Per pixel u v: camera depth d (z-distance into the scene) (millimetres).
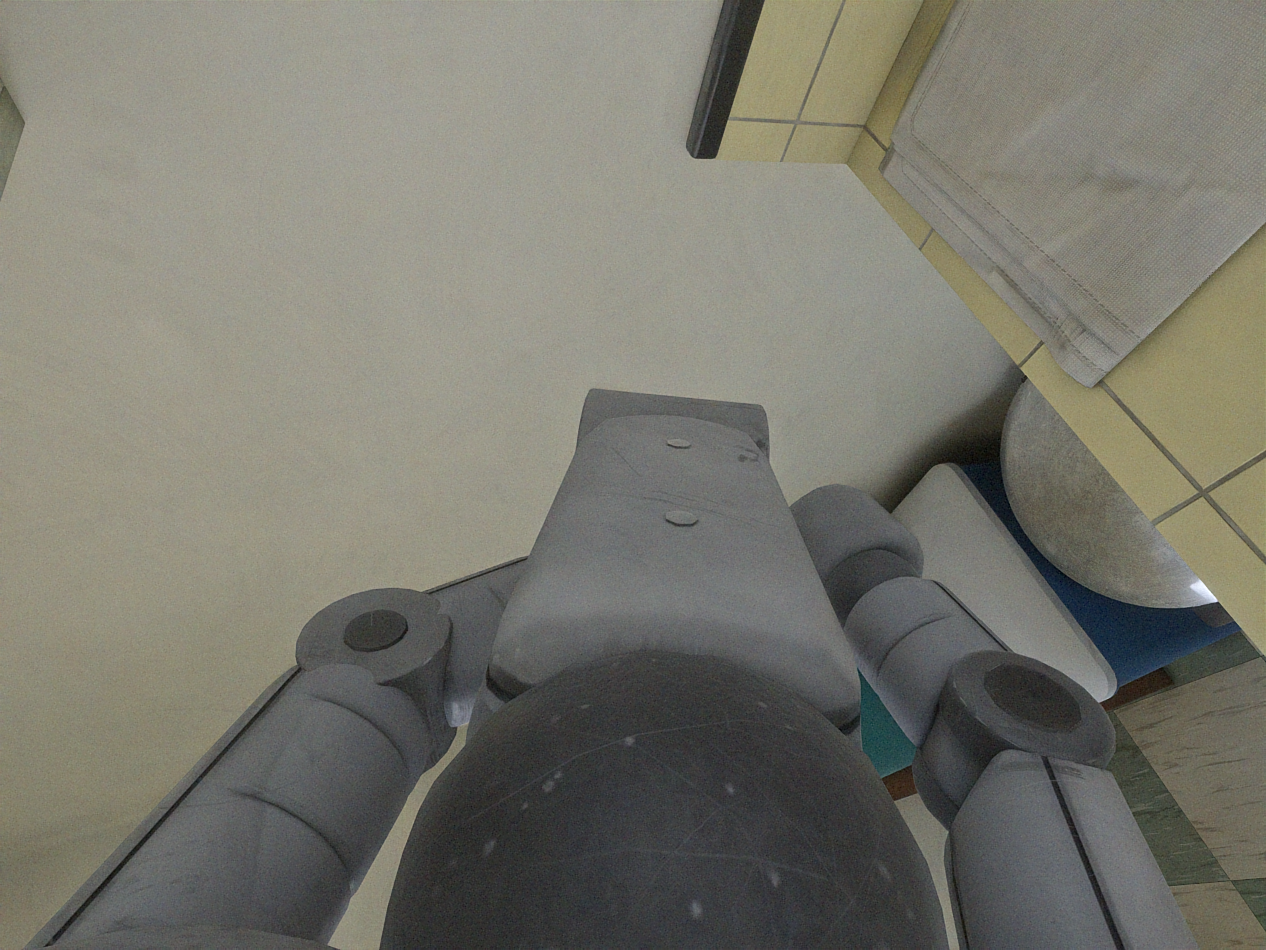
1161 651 794
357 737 77
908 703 101
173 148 343
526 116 388
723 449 58
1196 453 294
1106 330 314
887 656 107
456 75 357
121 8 291
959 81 372
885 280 622
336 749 75
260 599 732
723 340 618
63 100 312
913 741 102
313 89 341
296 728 75
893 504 1136
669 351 606
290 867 65
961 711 89
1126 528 652
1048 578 823
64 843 1157
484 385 564
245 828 65
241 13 306
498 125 387
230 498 579
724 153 435
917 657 102
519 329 524
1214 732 1120
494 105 377
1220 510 289
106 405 459
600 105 396
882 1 385
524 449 659
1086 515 688
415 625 94
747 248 531
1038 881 68
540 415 623
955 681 93
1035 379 362
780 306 604
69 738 862
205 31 307
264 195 377
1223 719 1104
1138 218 297
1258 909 1097
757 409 74
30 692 738
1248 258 266
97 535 563
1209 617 622
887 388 794
